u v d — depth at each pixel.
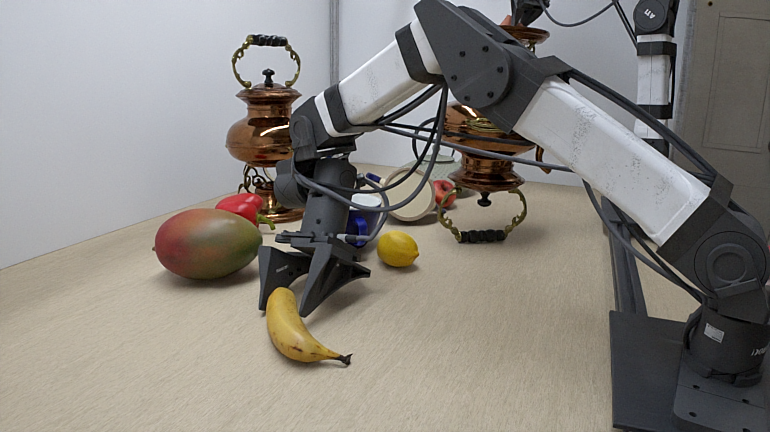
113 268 0.653
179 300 0.569
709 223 0.329
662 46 0.782
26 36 0.612
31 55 0.625
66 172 0.710
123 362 0.434
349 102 0.533
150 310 0.540
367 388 0.418
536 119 0.403
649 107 0.826
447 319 0.546
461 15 0.413
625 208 0.376
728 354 0.337
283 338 0.444
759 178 1.865
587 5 1.126
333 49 1.425
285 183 0.632
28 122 0.638
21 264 0.646
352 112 0.533
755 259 0.313
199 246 0.575
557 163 1.262
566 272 0.684
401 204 0.547
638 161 0.361
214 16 0.966
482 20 0.459
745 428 0.290
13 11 0.587
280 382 0.422
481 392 0.414
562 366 0.453
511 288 0.629
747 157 1.867
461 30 0.409
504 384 0.426
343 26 1.408
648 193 0.361
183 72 0.914
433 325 0.532
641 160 0.360
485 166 0.728
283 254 0.576
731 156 1.896
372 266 0.695
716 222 0.326
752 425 0.292
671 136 0.391
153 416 0.364
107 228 0.798
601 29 1.128
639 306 0.513
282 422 0.370
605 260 0.731
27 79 0.626
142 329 0.497
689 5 1.013
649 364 0.391
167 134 0.900
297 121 0.573
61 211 0.710
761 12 1.700
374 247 0.772
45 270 0.631
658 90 0.811
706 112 1.897
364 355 0.470
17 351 0.432
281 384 0.419
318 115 0.557
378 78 0.503
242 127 0.843
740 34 1.759
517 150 0.693
